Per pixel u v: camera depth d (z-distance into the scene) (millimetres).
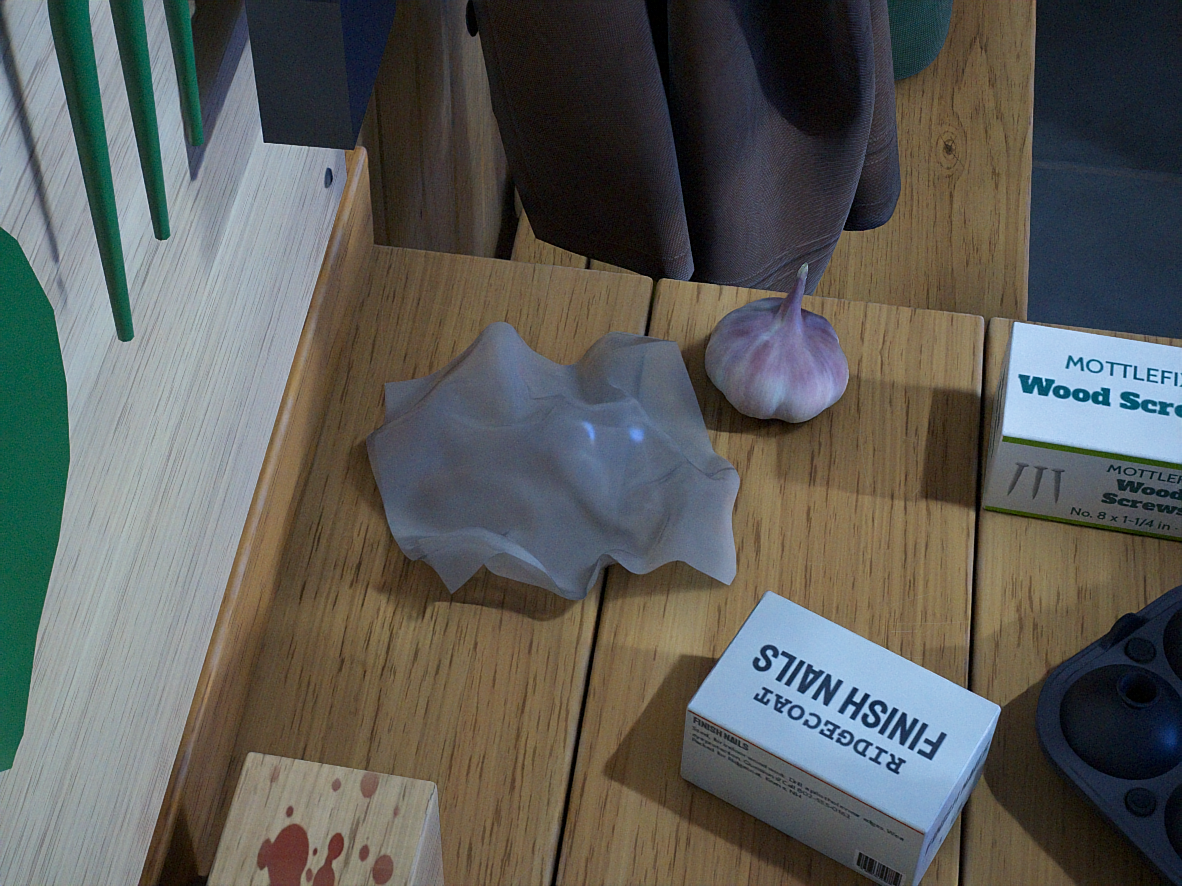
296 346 830
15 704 466
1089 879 814
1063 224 2265
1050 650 875
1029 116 1697
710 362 931
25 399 424
